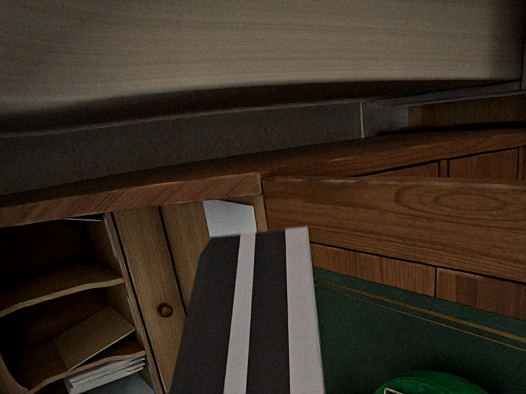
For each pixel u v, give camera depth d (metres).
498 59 0.697
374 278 0.322
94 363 0.668
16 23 0.349
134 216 0.621
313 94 0.679
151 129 0.804
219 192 0.407
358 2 0.517
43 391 0.791
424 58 0.604
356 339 0.365
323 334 0.403
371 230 0.308
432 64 0.616
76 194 0.423
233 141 0.904
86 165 0.757
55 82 0.368
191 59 0.427
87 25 0.371
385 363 0.345
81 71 0.376
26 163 0.702
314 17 0.490
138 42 0.395
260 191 0.406
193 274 0.625
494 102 0.944
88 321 0.777
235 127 0.898
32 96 0.362
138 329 0.674
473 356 0.274
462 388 0.264
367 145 0.645
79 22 0.368
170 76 0.421
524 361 0.246
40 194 0.527
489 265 0.244
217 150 0.890
